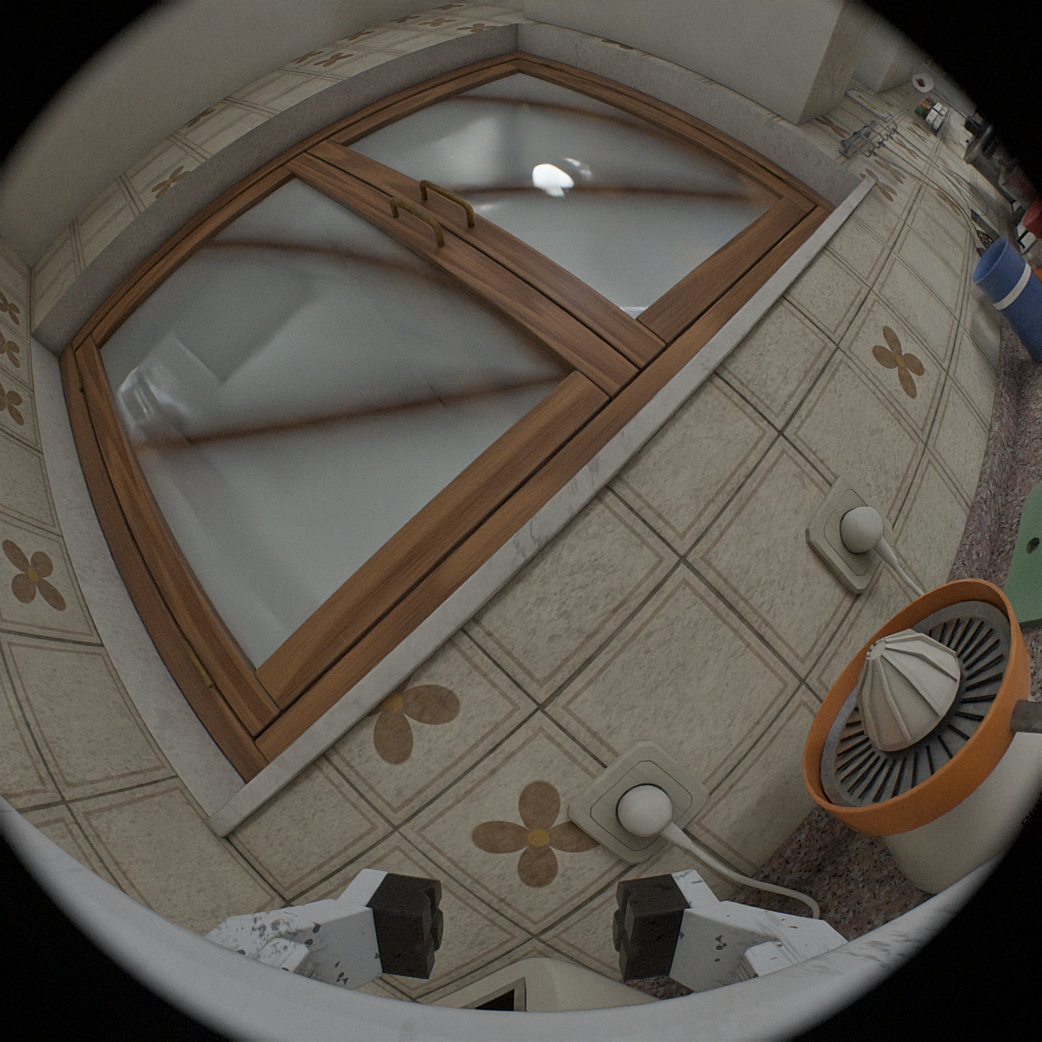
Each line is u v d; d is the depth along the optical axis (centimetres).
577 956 25.3
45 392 46.5
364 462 49.4
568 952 25.5
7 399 34.4
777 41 41.4
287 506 48.3
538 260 54.8
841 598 33.4
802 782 29.1
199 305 57.6
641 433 36.5
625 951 5.1
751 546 35.0
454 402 51.1
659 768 29.7
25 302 48.0
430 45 64.6
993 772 10.5
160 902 15.9
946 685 14.8
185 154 57.4
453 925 26.7
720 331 39.4
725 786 29.7
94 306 57.0
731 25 44.4
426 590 43.7
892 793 14.1
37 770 15.0
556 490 46.0
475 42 69.6
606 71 70.5
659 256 57.0
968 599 18.2
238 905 21.9
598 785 29.6
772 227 57.6
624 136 66.4
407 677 32.2
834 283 43.1
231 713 40.3
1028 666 10.9
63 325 52.9
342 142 66.3
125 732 27.6
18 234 45.9
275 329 55.1
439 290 55.6
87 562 38.8
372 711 32.2
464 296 55.2
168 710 36.1
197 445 50.8
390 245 58.4
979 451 36.9
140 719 31.0
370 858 28.6
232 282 58.4
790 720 30.9
